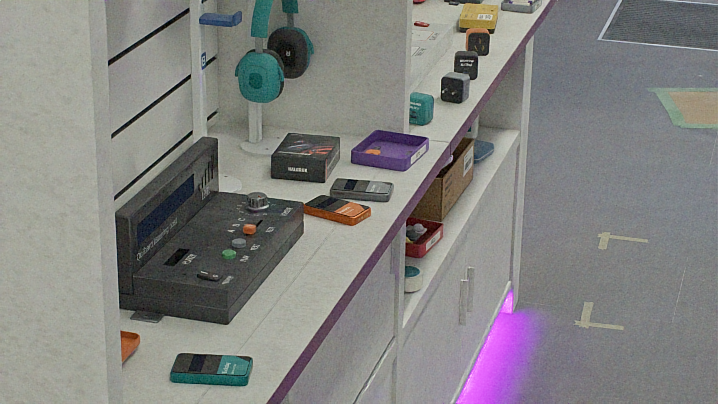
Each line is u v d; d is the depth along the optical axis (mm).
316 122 2755
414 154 2608
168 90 2561
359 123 2732
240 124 2785
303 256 2260
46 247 1556
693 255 4540
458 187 3486
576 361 3923
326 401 2464
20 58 1487
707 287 4340
